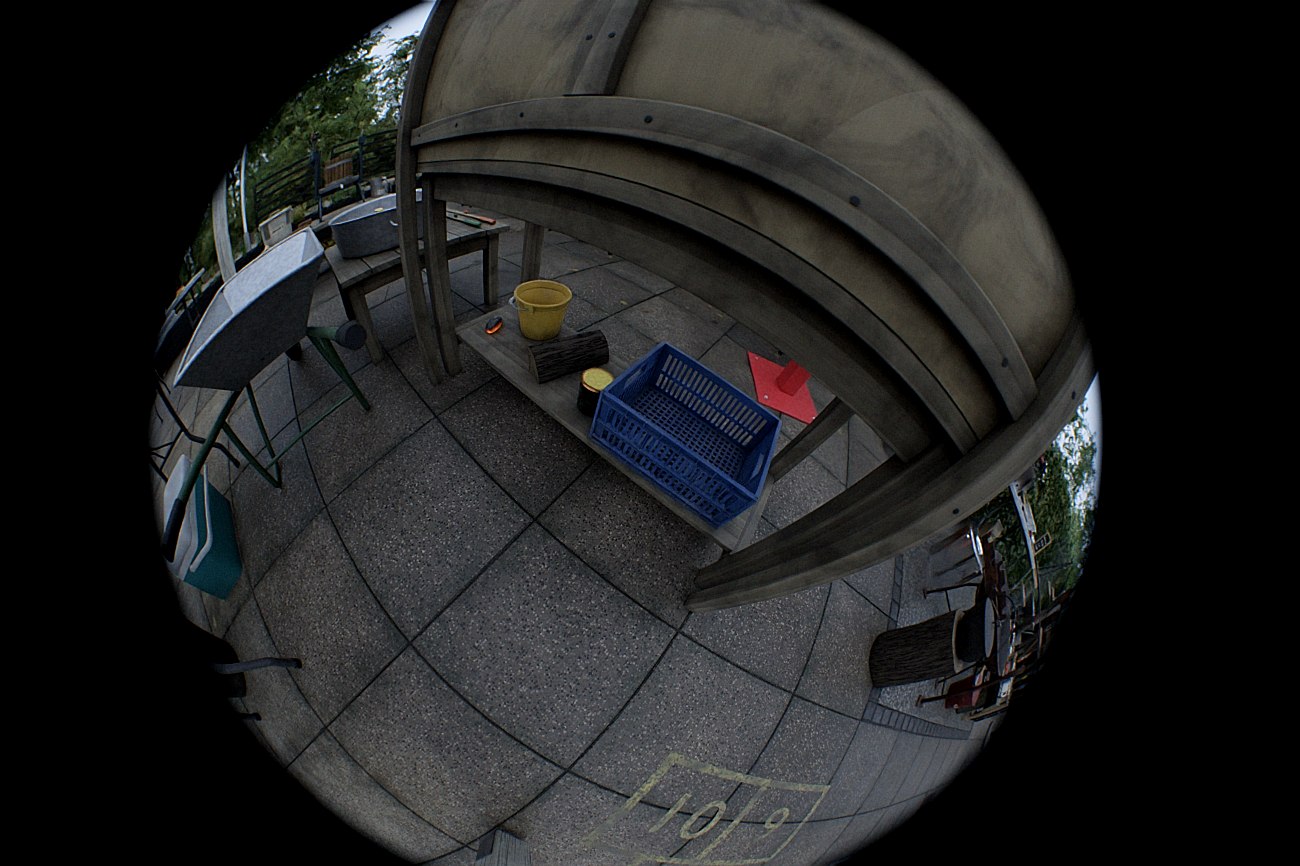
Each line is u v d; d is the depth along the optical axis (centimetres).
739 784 36.6
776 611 74.4
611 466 92.2
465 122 22.4
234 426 45.9
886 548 24.2
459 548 65.3
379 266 63.9
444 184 41.5
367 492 63.9
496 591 61.9
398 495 67.2
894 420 24.6
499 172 29.6
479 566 64.3
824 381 28.5
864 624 74.7
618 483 89.3
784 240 19.4
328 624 38.1
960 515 15.5
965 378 13.6
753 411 75.0
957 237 8.0
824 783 30.4
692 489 63.9
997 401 11.2
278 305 29.9
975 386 12.9
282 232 63.3
